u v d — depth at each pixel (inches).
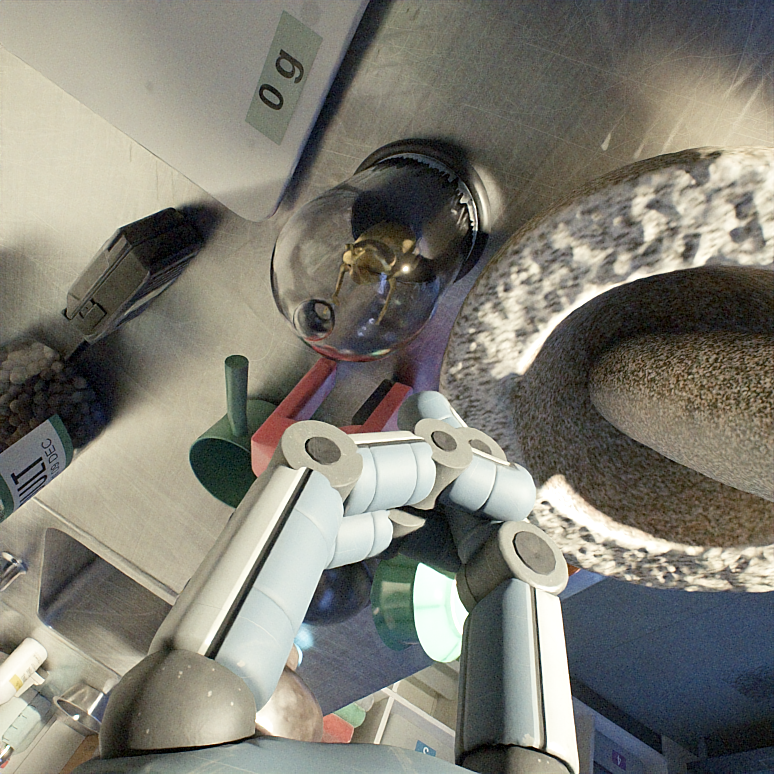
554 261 7.10
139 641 42.24
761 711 70.54
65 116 13.65
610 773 81.07
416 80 10.39
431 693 85.79
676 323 9.67
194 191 13.59
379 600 16.23
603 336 9.96
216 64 10.85
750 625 62.49
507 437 8.95
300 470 3.80
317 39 9.92
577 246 6.86
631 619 69.02
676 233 6.35
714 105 8.96
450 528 5.44
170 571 26.53
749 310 8.65
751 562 8.63
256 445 11.94
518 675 3.79
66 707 46.56
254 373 16.53
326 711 29.81
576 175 10.36
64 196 15.20
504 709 3.60
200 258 14.74
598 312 9.38
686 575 9.28
